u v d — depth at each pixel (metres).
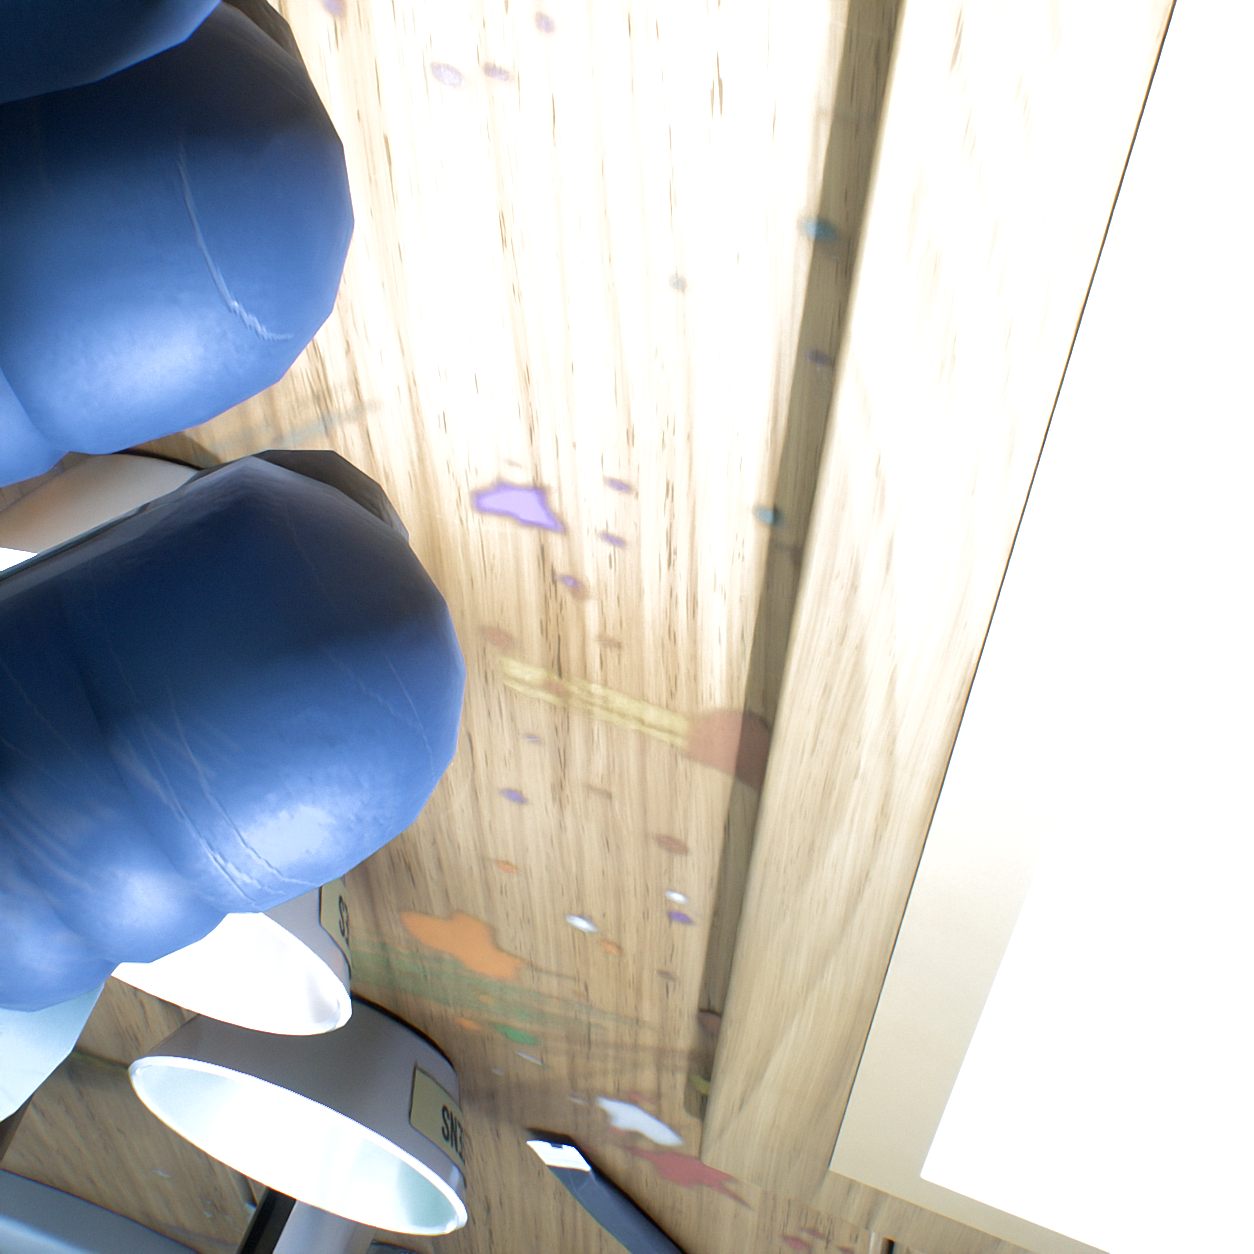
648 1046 0.608
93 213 0.081
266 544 0.089
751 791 0.489
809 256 0.359
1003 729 0.417
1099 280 0.325
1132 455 0.350
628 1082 0.631
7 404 0.084
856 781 0.449
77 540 0.094
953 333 0.344
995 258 0.329
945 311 0.341
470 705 0.503
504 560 0.455
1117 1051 0.495
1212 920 0.442
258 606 0.088
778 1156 0.604
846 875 0.479
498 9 0.342
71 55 0.073
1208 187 0.305
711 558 0.430
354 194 0.386
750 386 0.388
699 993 0.573
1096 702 0.401
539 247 0.380
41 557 0.094
